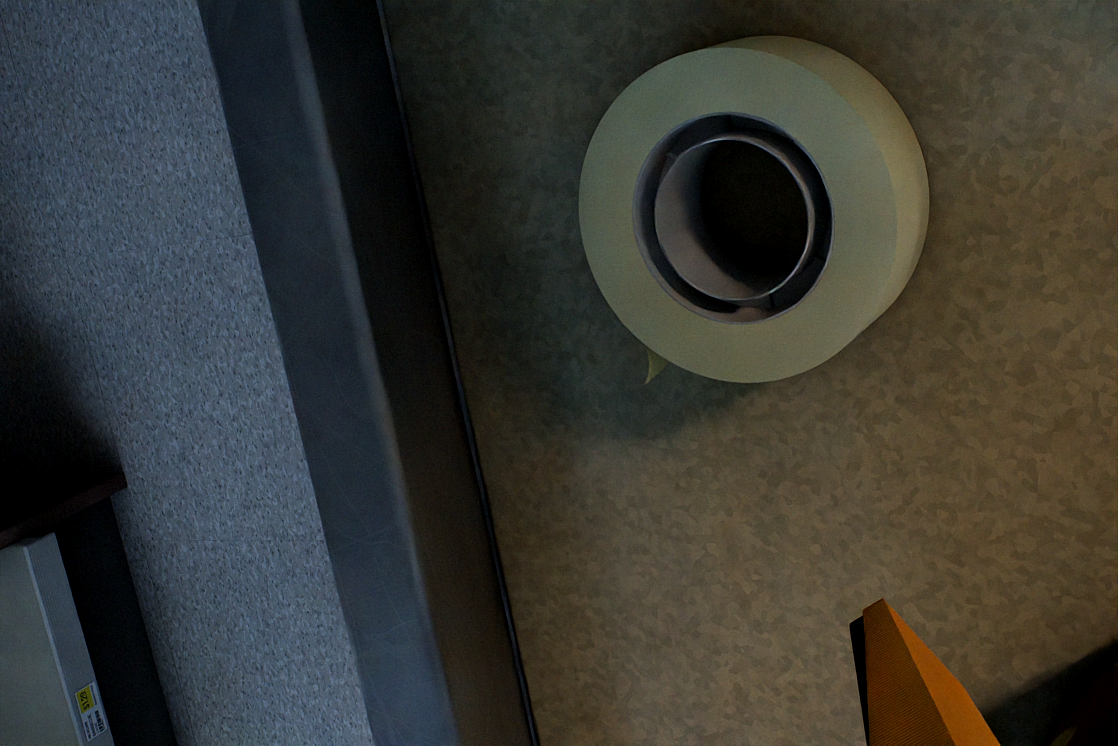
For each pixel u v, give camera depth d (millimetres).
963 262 253
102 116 1469
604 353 290
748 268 269
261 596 1562
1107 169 239
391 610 298
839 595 282
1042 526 261
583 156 279
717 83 243
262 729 1619
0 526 1471
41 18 1467
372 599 300
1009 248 249
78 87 1472
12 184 1550
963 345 258
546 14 274
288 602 1547
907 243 244
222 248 1450
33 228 1554
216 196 1434
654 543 297
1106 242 242
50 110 1497
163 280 1495
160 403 1546
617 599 305
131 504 1608
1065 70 237
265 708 1607
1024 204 246
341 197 277
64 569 1493
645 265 258
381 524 293
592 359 291
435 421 300
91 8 1436
